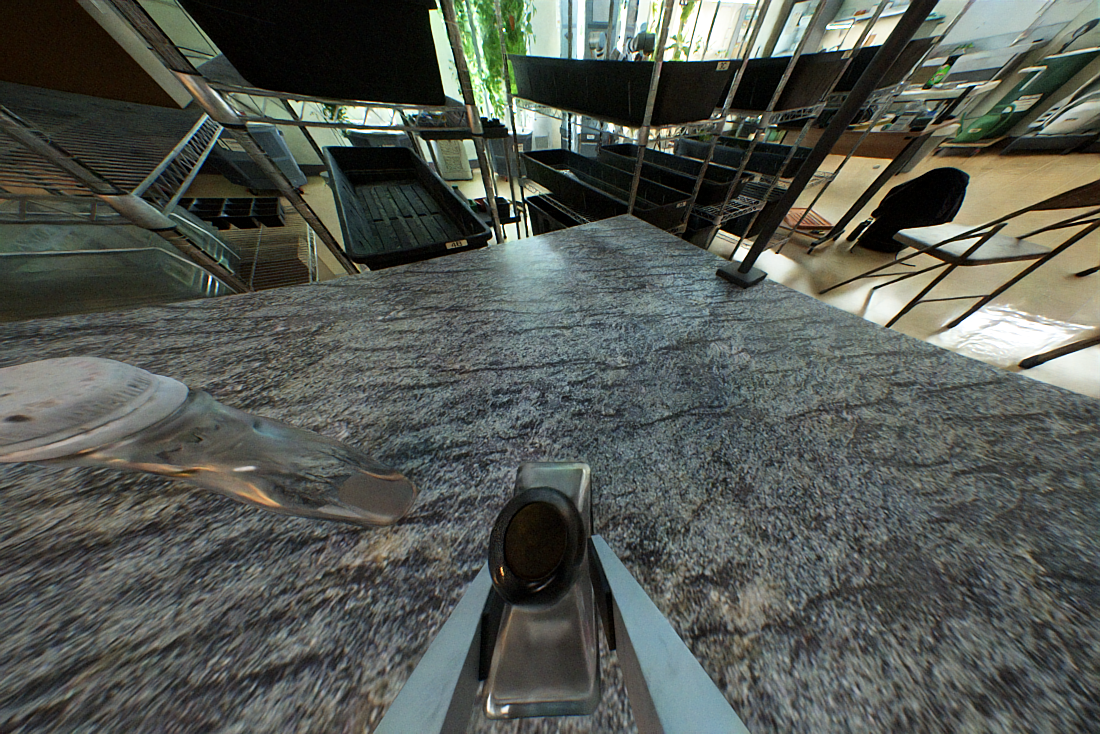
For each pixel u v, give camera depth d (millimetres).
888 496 219
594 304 382
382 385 273
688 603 169
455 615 66
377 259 663
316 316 342
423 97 575
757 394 281
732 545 190
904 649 166
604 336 335
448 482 211
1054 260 2259
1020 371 1495
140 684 154
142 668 157
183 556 184
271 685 150
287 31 468
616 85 978
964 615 178
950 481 230
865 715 150
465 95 599
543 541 57
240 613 166
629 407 264
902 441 251
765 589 176
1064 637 178
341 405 256
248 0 444
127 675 156
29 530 197
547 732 139
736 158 2092
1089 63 4197
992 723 155
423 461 222
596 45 2504
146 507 202
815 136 2266
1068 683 168
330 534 188
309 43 481
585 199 1369
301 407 254
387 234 999
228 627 163
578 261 469
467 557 180
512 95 1497
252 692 149
